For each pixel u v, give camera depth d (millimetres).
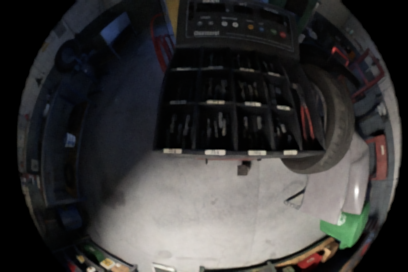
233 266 847
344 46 710
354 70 821
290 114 311
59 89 487
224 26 293
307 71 362
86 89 1320
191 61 382
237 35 308
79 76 1031
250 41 315
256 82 353
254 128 325
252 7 234
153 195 1048
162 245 923
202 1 233
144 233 951
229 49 338
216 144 318
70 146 900
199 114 320
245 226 969
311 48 248
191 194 1051
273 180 1058
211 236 955
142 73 1363
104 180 1071
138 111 1235
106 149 1151
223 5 242
